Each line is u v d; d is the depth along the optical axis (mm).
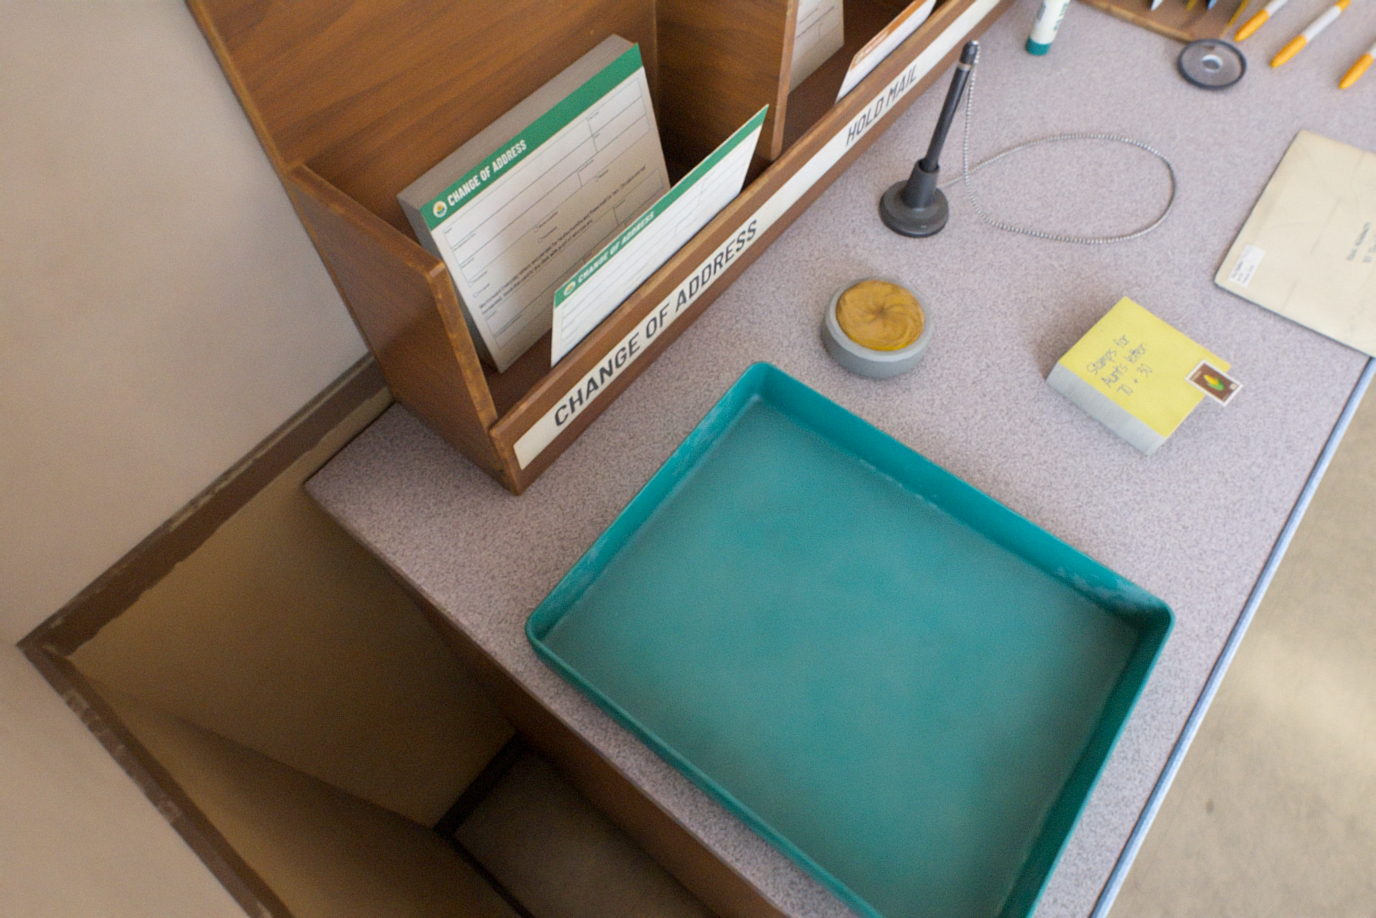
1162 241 701
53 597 481
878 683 520
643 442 609
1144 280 681
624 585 552
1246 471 594
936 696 515
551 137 547
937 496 569
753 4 541
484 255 546
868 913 427
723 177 561
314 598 690
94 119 360
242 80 389
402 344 506
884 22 800
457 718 1105
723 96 616
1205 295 673
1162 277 682
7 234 358
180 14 364
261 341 499
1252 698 1465
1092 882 467
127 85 363
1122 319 628
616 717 492
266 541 603
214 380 487
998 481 591
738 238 637
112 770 431
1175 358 610
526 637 539
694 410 622
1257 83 798
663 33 610
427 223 502
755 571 557
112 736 453
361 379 578
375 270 443
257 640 659
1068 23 846
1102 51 824
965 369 639
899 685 519
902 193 706
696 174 515
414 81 468
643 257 539
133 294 418
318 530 644
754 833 481
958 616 540
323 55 415
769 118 601
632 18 586
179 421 483
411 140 489
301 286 500
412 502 586
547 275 597
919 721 508
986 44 831
